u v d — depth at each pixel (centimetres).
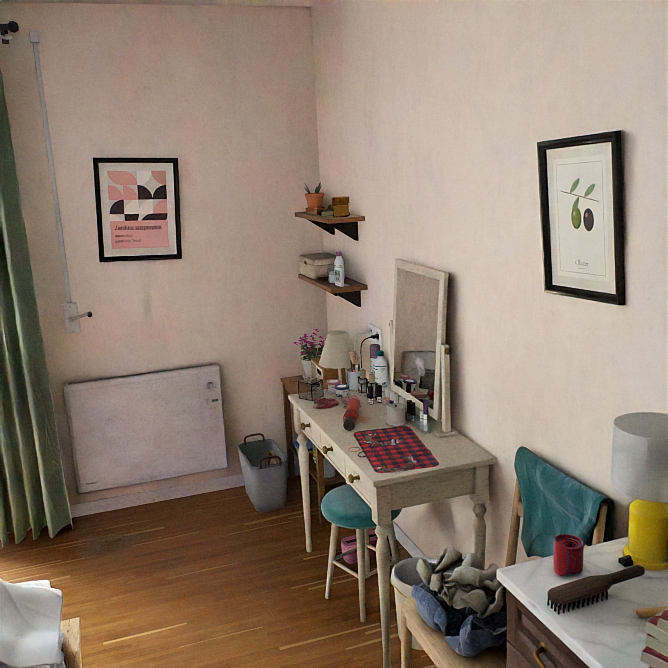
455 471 255.7
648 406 183.9
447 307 279.0
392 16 293.2
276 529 370.6
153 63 362.8
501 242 238.2
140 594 320.7
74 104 355.0
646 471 159.0
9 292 346.8
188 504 402.2
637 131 176.1
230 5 368.9
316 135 396.1
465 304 265.6
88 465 382.7
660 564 166.3
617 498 199.3
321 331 419.5
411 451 264.2
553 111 205.1
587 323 202.3
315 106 392.8
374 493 247.0
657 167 171.6
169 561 346.0
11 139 327.1
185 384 390.7
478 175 246.5
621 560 169.2
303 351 401.1
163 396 388.2
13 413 359.2
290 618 298.9
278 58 381.6
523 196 223.6
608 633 146.2
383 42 304.0
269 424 420.6
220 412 400.3
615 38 179.3
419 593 217.7
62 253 365.6
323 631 289.7
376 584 319.4
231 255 394.2
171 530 374.9
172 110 370.0
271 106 385.3
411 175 294.4
